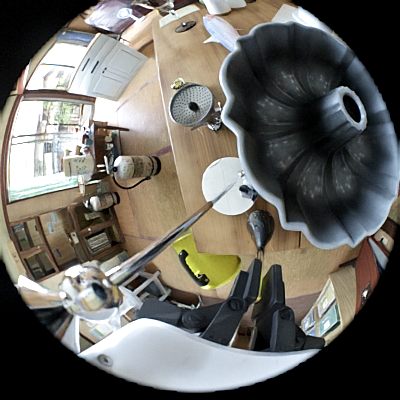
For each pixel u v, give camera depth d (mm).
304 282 669
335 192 106
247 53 83
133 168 846
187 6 115
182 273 1276
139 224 1435
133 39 1083
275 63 102
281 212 83
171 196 1135
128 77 1105
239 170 179
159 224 1269
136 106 1176
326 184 121
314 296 586
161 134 1079
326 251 576
